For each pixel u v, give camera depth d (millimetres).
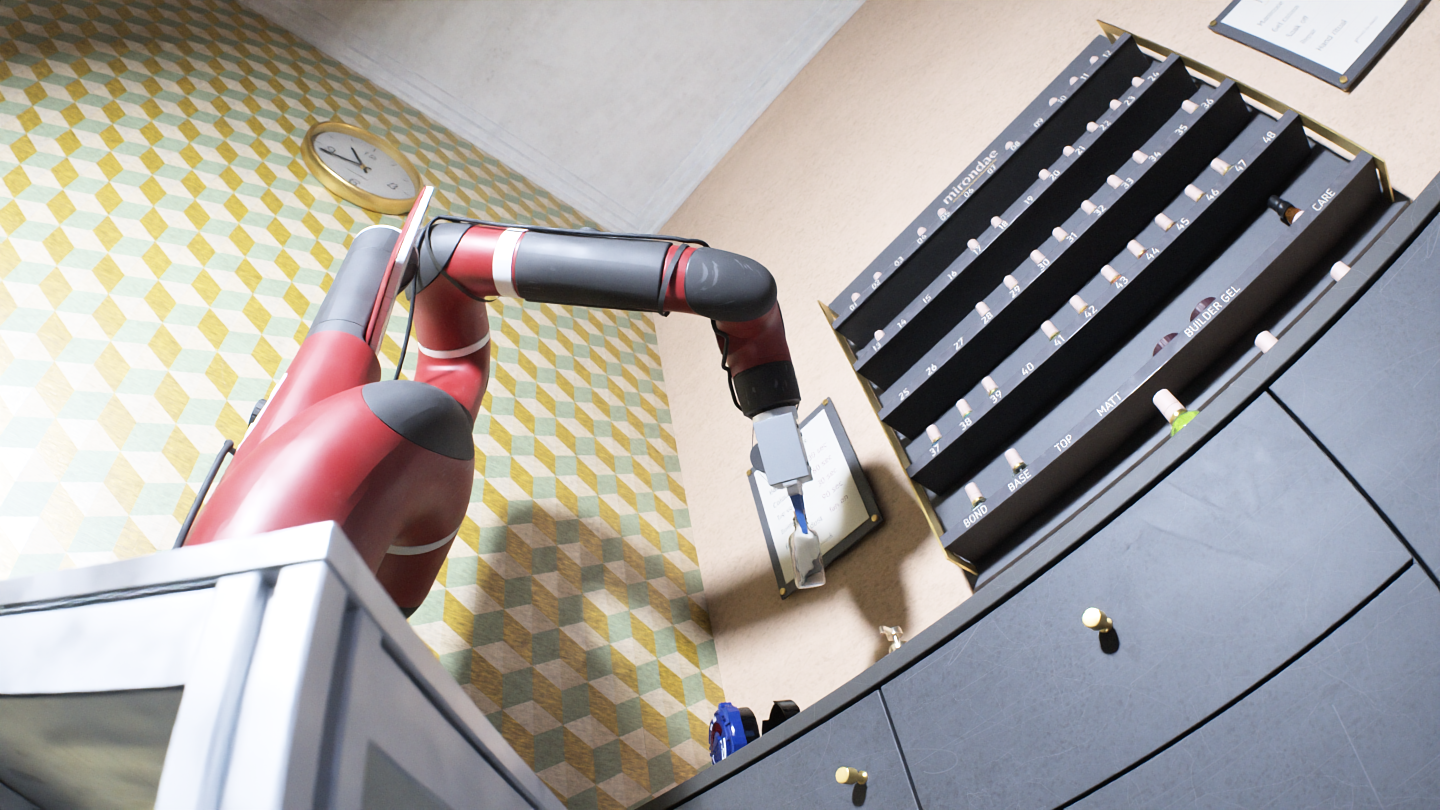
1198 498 481
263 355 1048
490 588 1077
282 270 1206
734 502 1508
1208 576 450
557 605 1151
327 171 1454
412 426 512
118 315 871
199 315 995
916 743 574
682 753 1098
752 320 871
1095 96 1119
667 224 2491
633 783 991
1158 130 1033
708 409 1748
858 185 1680
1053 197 1087
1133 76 1102
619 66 2211
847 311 1337
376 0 1919
